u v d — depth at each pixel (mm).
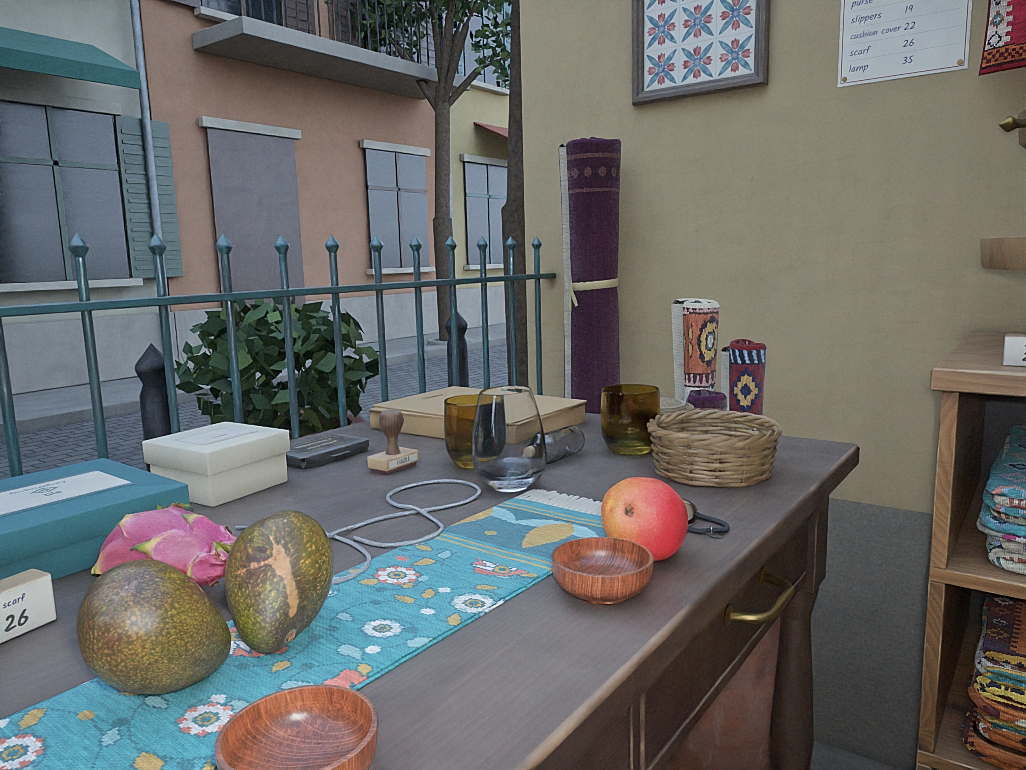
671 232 1654
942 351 1378
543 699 453
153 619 425
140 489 720
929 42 1319
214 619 461
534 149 1831
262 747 400
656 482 638
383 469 936
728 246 1584
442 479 897
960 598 1212
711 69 1542
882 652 1520
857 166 1416
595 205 1591
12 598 544
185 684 455
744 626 802
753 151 1525
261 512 809
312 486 897
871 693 1545
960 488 1067
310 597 510
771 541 720
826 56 1420
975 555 1036
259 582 497
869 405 1466
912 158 1361
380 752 409
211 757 403
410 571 638
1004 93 1268
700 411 974
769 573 861
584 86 1727
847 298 1461
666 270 1674
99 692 470
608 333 1643
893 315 1418
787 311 1532
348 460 1010
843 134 1423
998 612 1112
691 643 680
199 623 446
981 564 1006
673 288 1671
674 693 656
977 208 1314
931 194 1352
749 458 838
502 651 510
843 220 1445
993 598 1156
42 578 562
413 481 906
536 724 429
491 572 630
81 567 664
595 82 1709
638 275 1716
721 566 637
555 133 1790
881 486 1475
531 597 589
